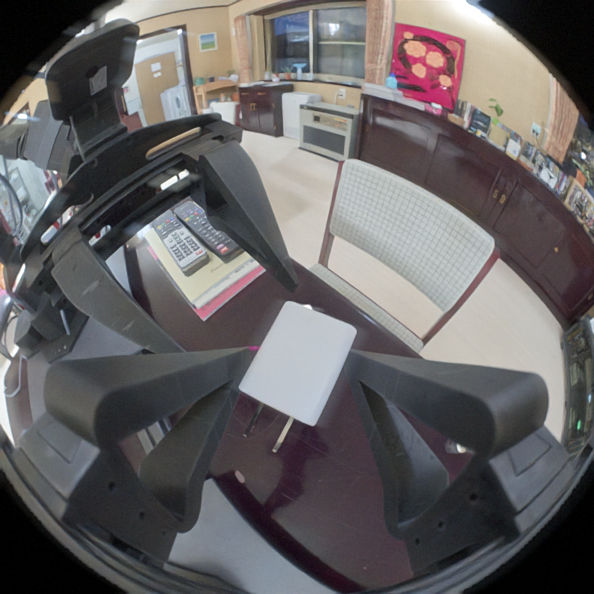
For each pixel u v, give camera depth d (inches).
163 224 16.52
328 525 7.07
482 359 33.02
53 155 3.15
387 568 4.54
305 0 28.39
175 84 115.56
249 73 76.81
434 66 31.49
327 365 2.98
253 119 89.72
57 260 2.35
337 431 10.06
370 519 7.05
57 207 2.42
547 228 29.41
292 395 2.83
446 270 17.98
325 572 4.97
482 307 39.35
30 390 7.66
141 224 4.20
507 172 32.22
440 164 47.56
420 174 54.42
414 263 20.48
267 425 10.32
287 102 74.17
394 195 18.41
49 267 2.42
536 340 33.15
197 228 16.11
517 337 34.45
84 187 2.80
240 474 8.80
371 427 2.47
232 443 9.74
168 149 4.10
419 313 39.27
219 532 5.62
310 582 3.79
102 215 3.07
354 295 27.05
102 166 2.88
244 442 9.79
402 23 23.30
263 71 78.00
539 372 28.60
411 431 2.19
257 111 83.70
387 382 2.20
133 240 18.51
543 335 33.47
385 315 25.49
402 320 38.62
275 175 67.54
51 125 2.27
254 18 45.71
